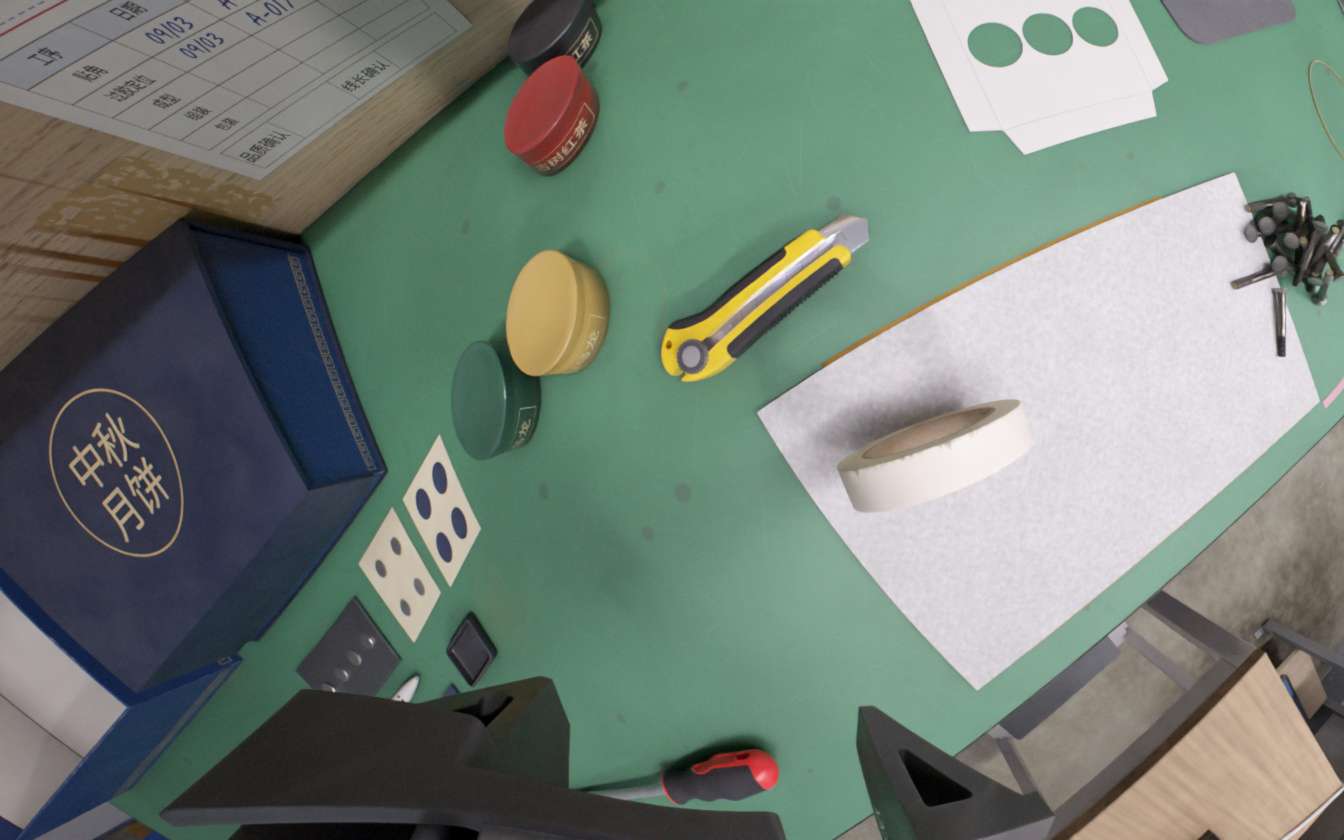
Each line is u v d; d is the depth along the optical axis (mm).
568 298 123
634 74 138
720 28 173
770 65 208
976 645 335
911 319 294
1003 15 297
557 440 148
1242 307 457
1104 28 349
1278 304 474
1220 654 529
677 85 167
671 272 198
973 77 295
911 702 310
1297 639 1612
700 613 219
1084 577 385
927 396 305
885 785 79
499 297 95
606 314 166
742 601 238
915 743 92
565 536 150
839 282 267
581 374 160
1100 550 392
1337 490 1928
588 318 144
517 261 103
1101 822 396
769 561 251
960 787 86
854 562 286
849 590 284
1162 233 399
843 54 238
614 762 142
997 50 302
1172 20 386
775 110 220
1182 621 602
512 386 100
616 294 173
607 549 175
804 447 260
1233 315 451
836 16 226
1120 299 383
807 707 262
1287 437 514
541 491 136
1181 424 428
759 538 247
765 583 249
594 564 166
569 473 155
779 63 212
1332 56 525
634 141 157
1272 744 535
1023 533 353
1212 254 431
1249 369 468
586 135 122
